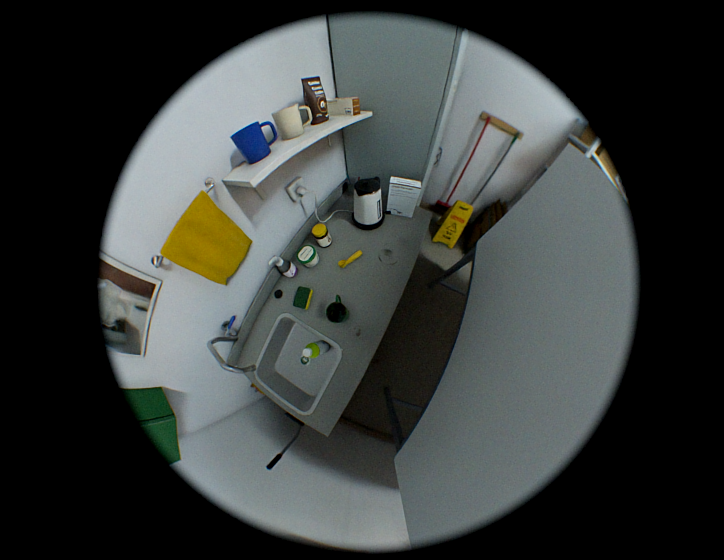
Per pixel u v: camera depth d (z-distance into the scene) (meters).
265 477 0.229
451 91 0.224
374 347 0.543
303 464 0.434
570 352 0.101
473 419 0.242
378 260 0.664
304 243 0.704
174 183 0.114
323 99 0.242
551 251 0.214
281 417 0.749
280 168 0.392
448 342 1.346
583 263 0.111
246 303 0.520
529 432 0.089
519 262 0.345
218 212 0.240
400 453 0.378
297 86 0.198
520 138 0.511
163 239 0.140
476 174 1.119
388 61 0.156
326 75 0.220
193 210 0.172
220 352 0.416
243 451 0.305
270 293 0.619
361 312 0.590
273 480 0.236
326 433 0.414
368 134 0.491
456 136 0.879
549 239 0.224
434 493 0.123
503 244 0.463
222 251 0.296
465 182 1.282
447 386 0.444
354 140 0.543
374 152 0.577
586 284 0.100
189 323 0.265
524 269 0.315
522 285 0.308
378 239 0.702
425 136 0.407
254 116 0.186
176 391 0.176
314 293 0.618
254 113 0.179
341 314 0.583
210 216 0.222
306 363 0.633
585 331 0.082
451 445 0.233
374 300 0.605
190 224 0.179
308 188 0.581
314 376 0.613
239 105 0.127
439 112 0.292
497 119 0.508
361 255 0.674
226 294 0.405
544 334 0.182
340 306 0.590
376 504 0.254
